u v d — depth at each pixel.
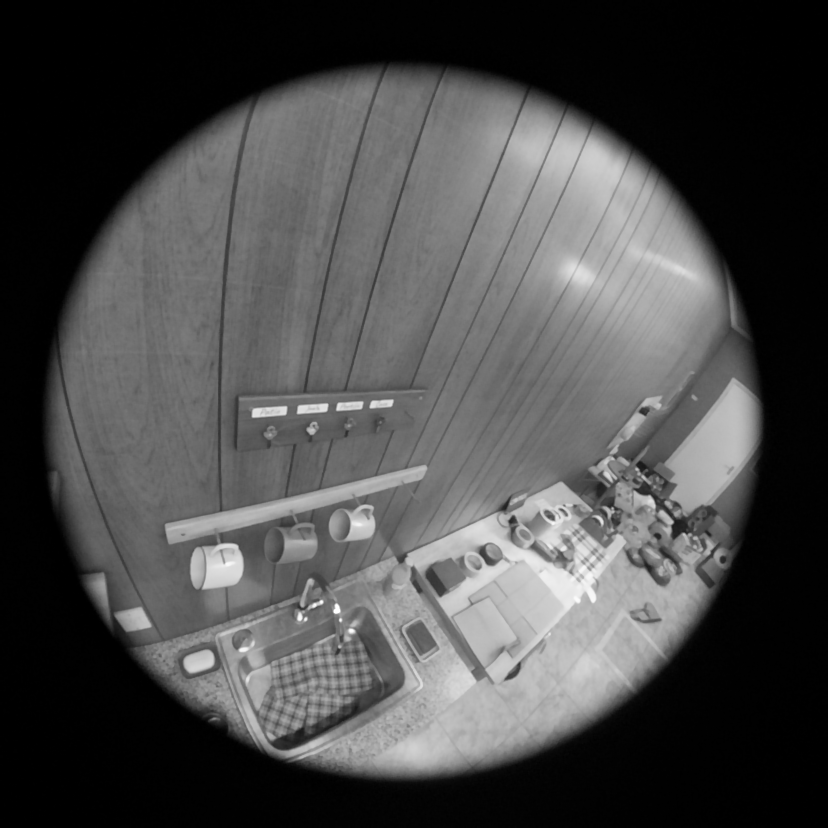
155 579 0.614
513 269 0.631
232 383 0.457
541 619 1.286
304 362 0.504
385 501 0.958
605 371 1.350
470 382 0.808
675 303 1.380
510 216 0.539
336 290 0.457
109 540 0.488
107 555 0.503
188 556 0.630
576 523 1.934
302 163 0.330
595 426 1.874
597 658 2.059
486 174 0.460
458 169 0.432
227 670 0.786
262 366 0.468
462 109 0.373
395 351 0.597
